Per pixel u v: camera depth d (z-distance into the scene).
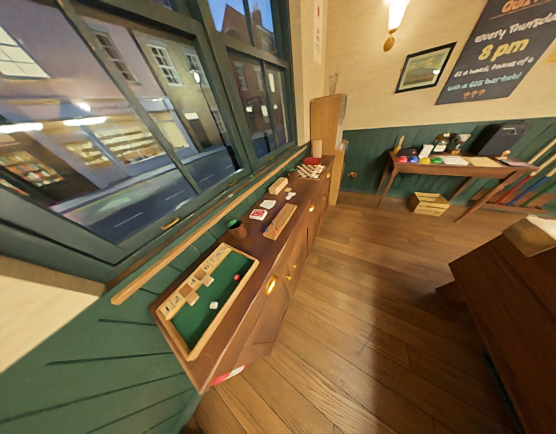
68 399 0.295
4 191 0.230
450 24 0.919
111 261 0.376
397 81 1.224
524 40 0.824
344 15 1.113
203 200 0.603
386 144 1.600
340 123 1.430
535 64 0.863
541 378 0.405
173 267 0.462
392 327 0.860
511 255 0.556
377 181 1.947
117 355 0.364
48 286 0.246
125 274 0.382
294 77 1.031
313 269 1.276
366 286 1.084
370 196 2.068
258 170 0.897
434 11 0.915
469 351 0.722
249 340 0.458
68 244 0.304
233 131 0.663
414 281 1.052
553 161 1.081
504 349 0.505
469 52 0.946
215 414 0.688
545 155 1.082
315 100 1.207
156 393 0.492
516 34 0.824
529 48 0.832
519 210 1.309
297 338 0.894
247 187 0.715
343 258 1.317
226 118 0.613
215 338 0.321
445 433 0.553
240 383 0.766
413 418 0.595
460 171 1.134
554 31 0.764
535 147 1.081
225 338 0.318
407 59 1.104
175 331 0.331
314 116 1.287
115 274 0.379
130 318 0.375
